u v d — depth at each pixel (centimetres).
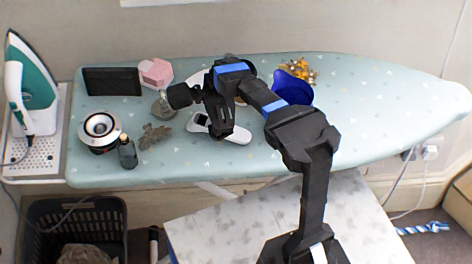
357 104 164.2
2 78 179.8
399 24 173.2
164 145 158.4
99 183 153.9
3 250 201.4
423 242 237.4
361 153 156.0
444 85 167.3
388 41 178.1
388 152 156.6
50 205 223.1
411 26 174.0
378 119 161.5
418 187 233.1
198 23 169.3
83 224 238.8
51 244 234.7
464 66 187.5
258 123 161.5
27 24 165.0
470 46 181.0
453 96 165.2
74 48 173.1
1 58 173.7
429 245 236.6
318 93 166.4
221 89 134.3
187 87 145.3
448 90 166.4
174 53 177.2
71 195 226.8
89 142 151.8
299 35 174.7
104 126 156.0
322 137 113.8
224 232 154.4
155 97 166.7
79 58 176.1
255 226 155.1
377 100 164.9
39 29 166.8
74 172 154.4
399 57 183.3
